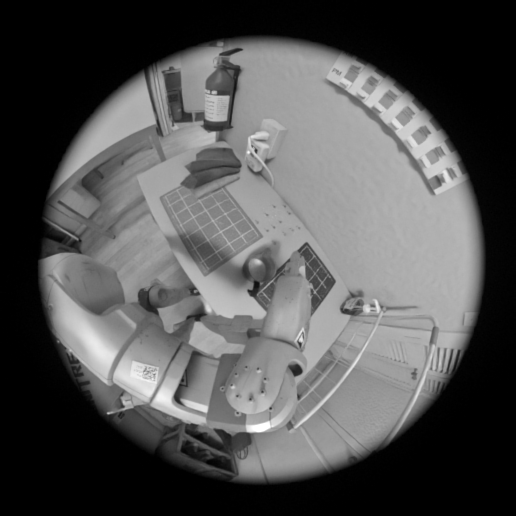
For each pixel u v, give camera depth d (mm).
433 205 134
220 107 294
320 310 460
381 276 353
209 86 209
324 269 496
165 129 1177
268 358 75
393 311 361
